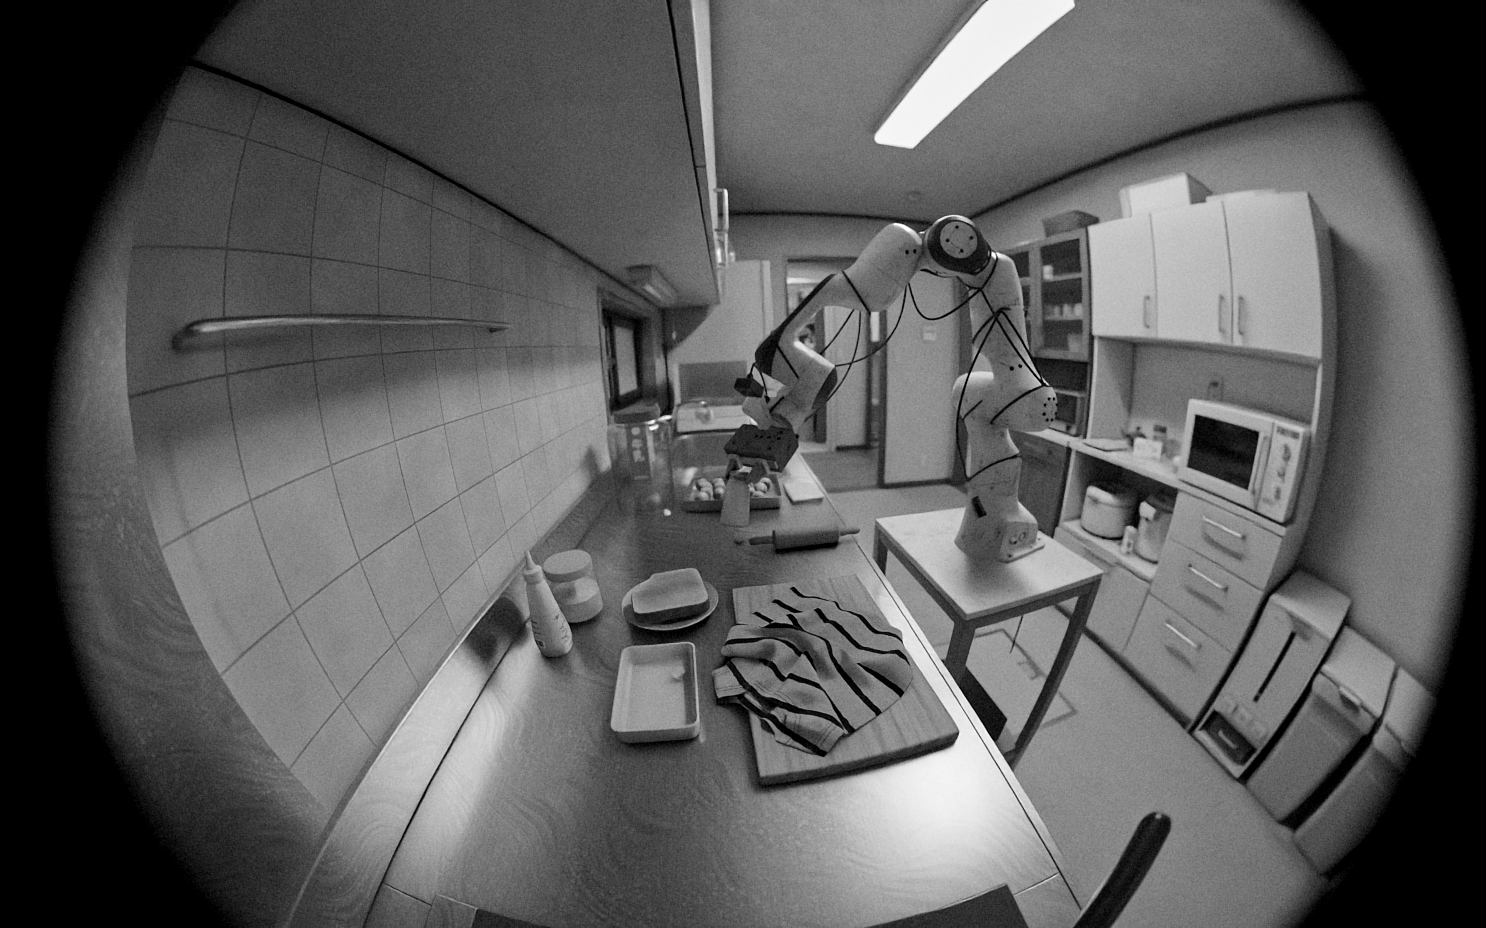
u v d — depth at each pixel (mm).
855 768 342
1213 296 782
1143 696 1024
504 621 525
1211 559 828
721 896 215
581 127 349
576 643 549
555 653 510
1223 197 621
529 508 681
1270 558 585
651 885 221
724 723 416
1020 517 773
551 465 793
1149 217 961
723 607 647
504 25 153
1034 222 2010
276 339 174
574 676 480
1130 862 91
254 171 95
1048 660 1381
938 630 1708
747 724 414
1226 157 613
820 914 195
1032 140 1350
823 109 1383
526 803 283
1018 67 845
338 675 214
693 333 2436
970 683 1012
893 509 3141
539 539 710
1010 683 1312
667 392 2551
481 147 327
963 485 3568
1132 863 90
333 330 242
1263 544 618
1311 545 560
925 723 370
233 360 131
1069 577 668
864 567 748
